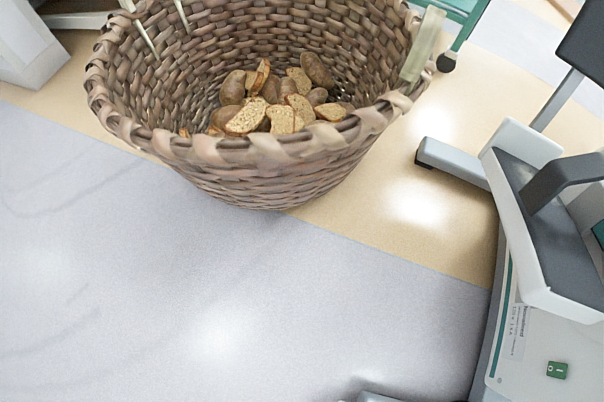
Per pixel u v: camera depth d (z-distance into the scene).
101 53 0.237
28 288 0.404
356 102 0.508
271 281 0.452
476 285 0.458
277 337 0.415
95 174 0.519
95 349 0.377
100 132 0.567
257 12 0.434
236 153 0.186
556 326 0.239
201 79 0.497
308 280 0.456
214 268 0.455
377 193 0.527
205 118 0.545
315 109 0.496
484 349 0.376
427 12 0.180
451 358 0.404
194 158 0.186
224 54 0.492
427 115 0.623
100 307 0.410
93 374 0.358
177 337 0.403
